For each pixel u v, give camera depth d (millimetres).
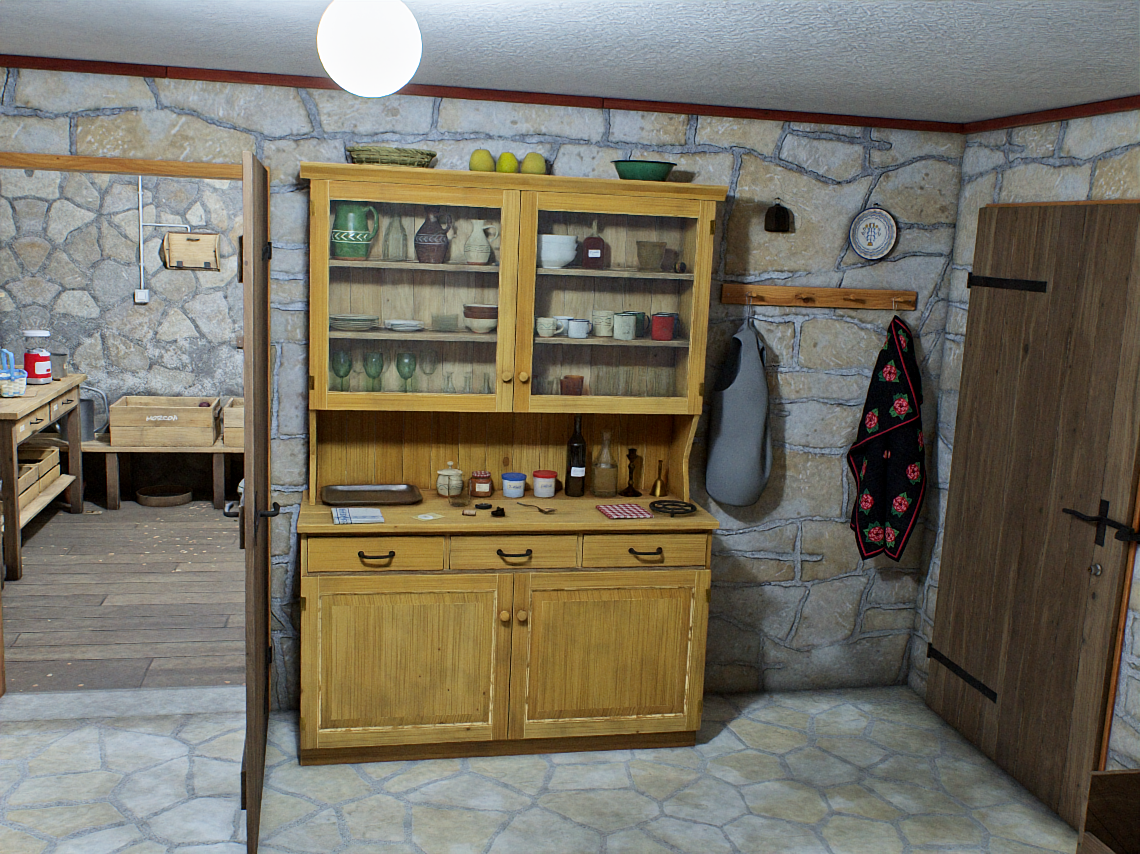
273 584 3975
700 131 3982
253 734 2960
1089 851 2792
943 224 4234
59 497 6949
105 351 6981
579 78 3424
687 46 2770
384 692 3621
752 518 4297
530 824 3361
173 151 3646
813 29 2479
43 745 3717
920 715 4280
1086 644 3413
